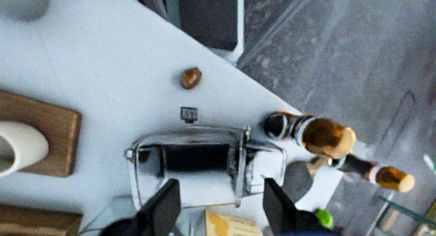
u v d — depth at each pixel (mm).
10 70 153
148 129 221
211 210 309
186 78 200
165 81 212
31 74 160
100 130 199
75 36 165
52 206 203
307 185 395
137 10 178
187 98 230
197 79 211
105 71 184
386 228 2775
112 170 219
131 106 205
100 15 167
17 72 155
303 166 362
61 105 177
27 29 149
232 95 256
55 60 164
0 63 149
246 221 351
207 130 257
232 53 757
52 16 154
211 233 247
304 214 68
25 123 160
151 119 219
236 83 252
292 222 68
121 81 193
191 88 216
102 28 171
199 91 233
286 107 308
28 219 179
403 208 2089
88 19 165
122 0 171
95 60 177
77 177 204
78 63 172
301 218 67
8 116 153
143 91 205
